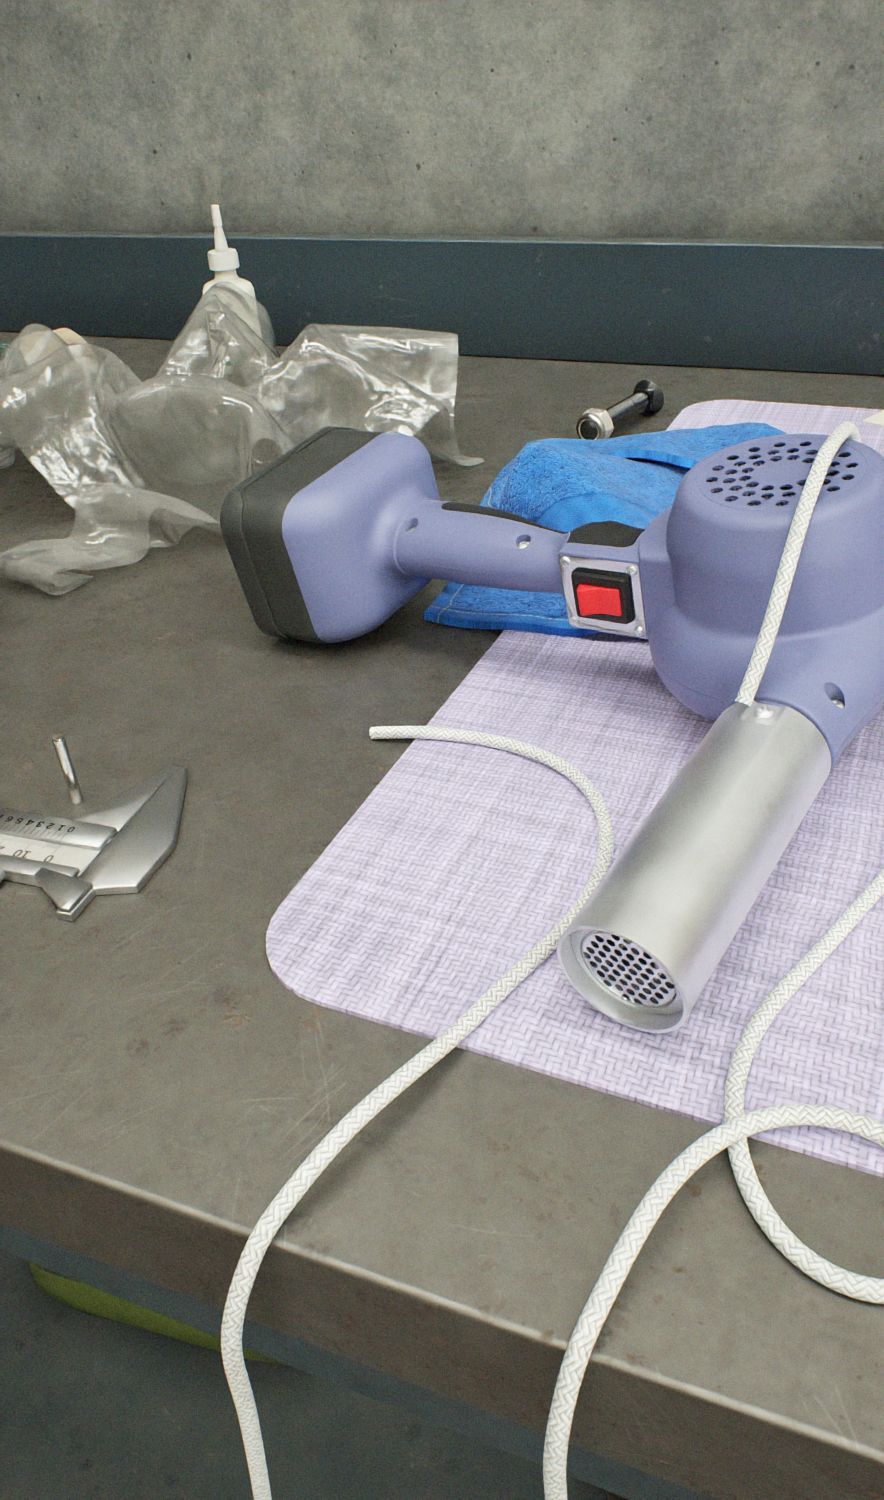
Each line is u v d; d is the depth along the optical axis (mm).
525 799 357
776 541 314
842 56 666
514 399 729
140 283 892
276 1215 233
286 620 440
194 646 462
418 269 802
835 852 328
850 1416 200
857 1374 206
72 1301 933
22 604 504
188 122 838
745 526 317
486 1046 273
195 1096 268
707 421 664
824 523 311
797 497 320
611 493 468
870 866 322
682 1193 239
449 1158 249
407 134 784
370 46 761
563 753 378
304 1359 370
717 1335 213
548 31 717
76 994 298
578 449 575
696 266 732
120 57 830
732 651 335
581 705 404
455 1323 223
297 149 819
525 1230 234
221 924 318
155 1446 854
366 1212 239
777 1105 255
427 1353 235
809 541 312
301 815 360
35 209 927
